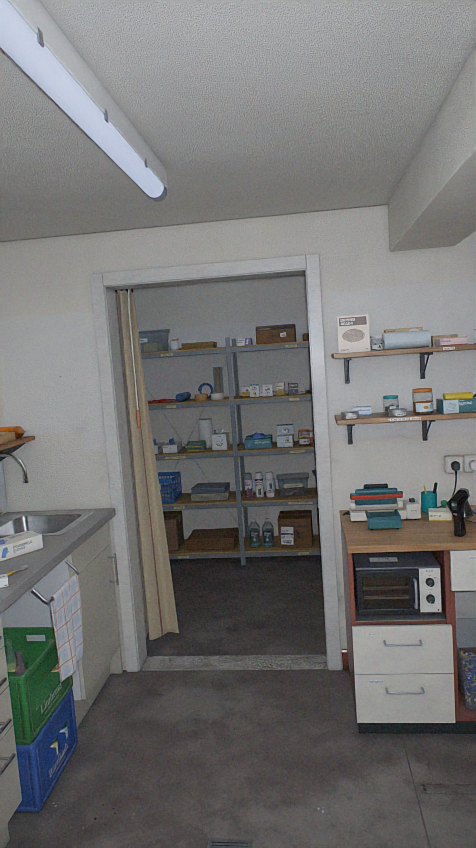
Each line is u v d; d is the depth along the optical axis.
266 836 2.040
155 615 3.398
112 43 1.244
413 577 2.414
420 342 2.658
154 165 1.894
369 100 1.619
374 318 2.868
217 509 5.074
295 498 4.616
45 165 1.954
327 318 2.893
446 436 2.891
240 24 1.206
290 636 3.473
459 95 1.503
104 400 3.047
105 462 3.098
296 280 4.794
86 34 1.204
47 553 2.408
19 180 2.088
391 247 2.758
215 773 2.368
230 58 1.340
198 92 1.499
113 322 3.093
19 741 2.186
